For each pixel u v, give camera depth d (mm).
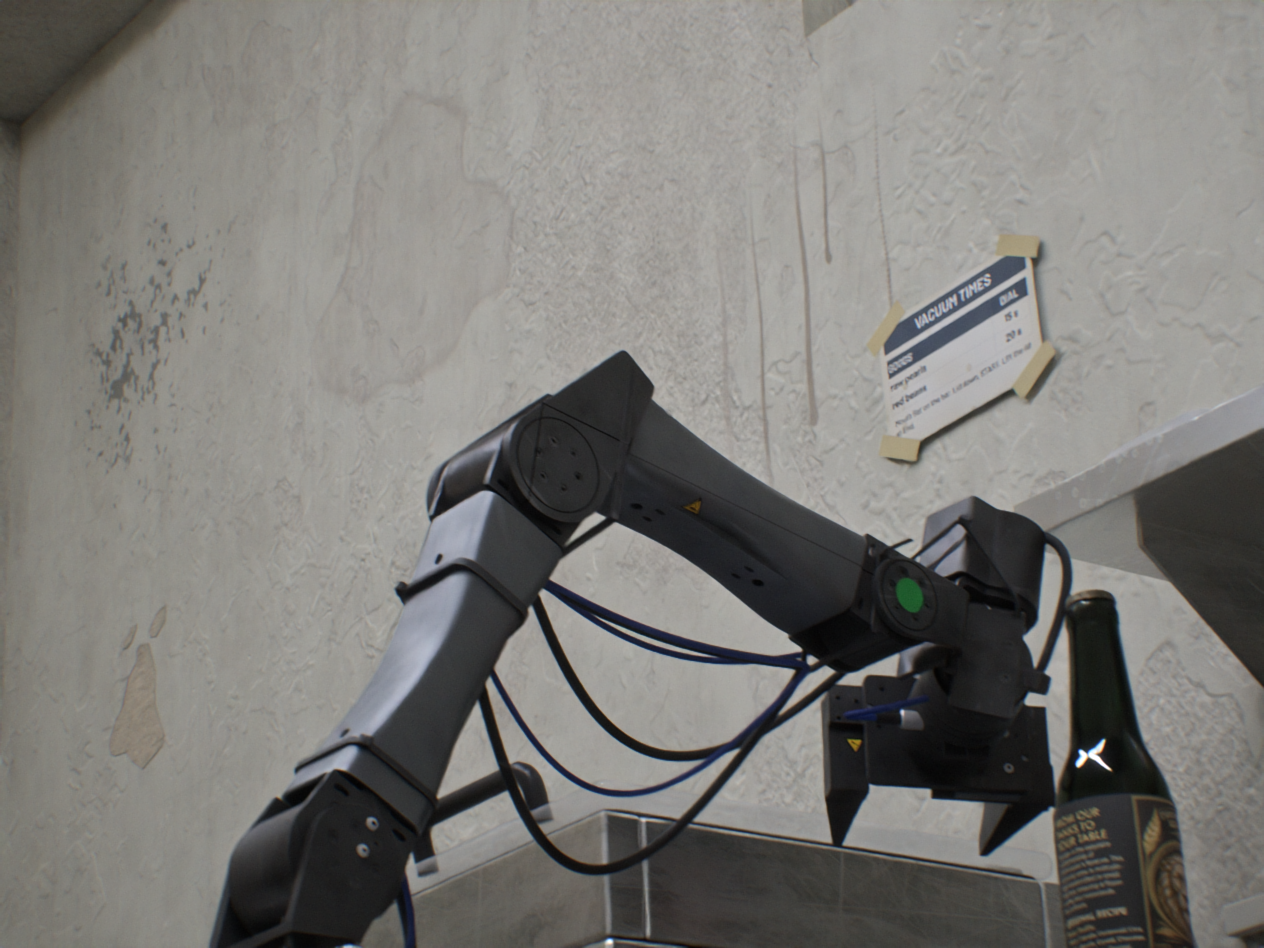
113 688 3747
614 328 2998
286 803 1547
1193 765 2260
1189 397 2336
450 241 3289
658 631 1749
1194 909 2233
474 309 3222
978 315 2545
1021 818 1954
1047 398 2466
